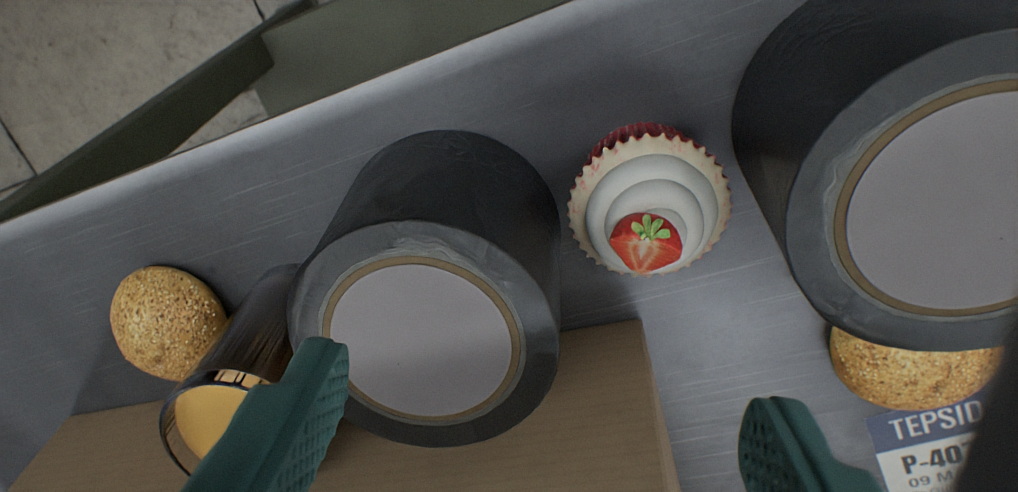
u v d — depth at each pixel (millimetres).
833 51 267
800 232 261
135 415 502
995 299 260
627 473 316
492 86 359
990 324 265
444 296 303
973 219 248
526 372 315
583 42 340
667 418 436
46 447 506
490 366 316
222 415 360
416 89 367
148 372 460
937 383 353
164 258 449
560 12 336
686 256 324
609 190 320
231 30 1304
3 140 1512
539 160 372
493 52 350
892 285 264
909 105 234
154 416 492
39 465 489
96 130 1458
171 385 501
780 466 149
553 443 346
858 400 405
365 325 318
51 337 500
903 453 416
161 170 418
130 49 1359
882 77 232
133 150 733
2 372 527
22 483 477
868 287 267
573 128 361
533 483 329
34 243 462
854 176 249
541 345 306
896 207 250
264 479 131
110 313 479
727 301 391
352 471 377
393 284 305
